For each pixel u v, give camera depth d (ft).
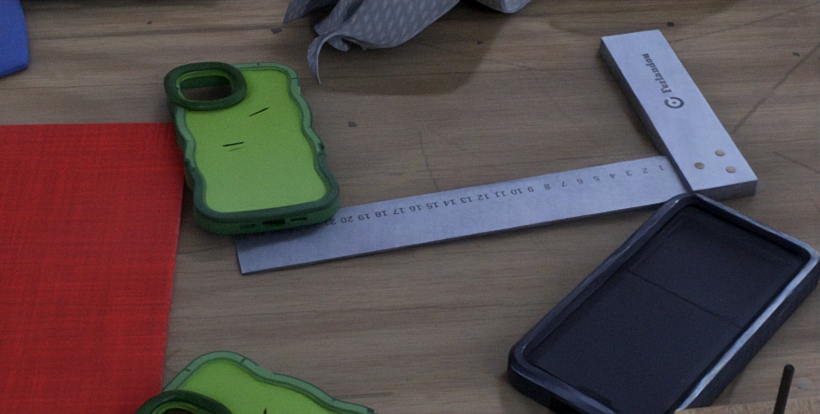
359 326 2.632
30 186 2.897
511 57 3.259
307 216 2.800
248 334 2.614
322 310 2.661
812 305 2.682
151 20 3.355
